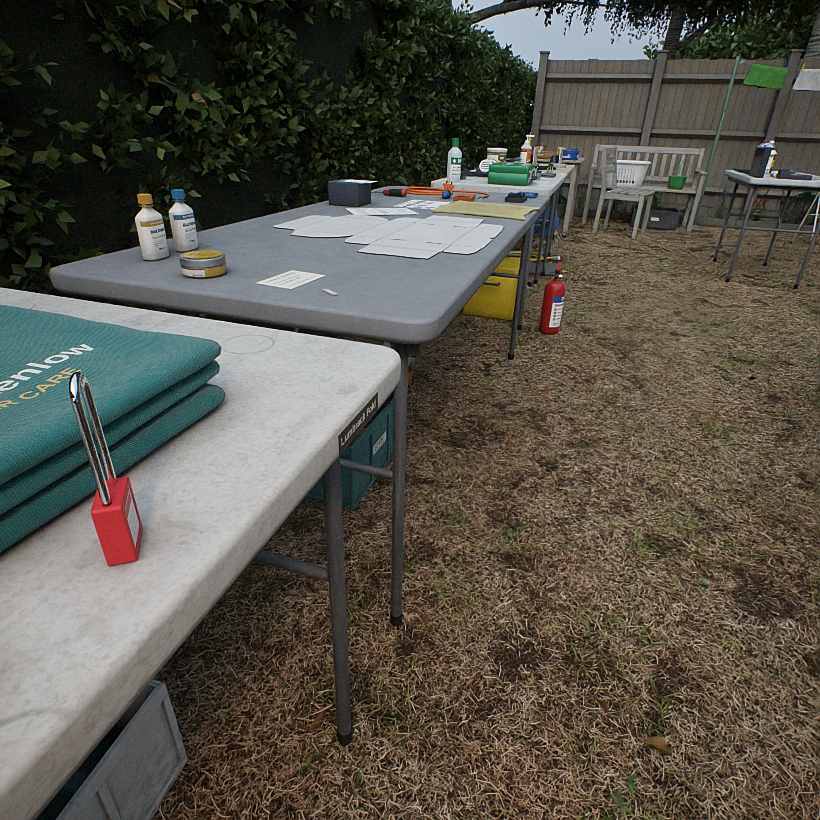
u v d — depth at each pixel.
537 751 0.949
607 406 2.153
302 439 0.466
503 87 5.331
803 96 6.206
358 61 2.519
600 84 6.766
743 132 6.509
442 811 0.864
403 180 3.041
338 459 0.669
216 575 0.341
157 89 1.464
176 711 0.994
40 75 1.162
